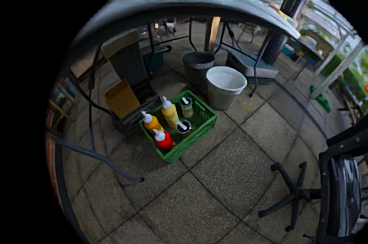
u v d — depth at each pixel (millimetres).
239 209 567
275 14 144
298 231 500
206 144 714
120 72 488
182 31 1815
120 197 442
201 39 1566
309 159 818
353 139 147
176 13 87
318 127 1071
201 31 1920
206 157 678
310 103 1276
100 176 444
